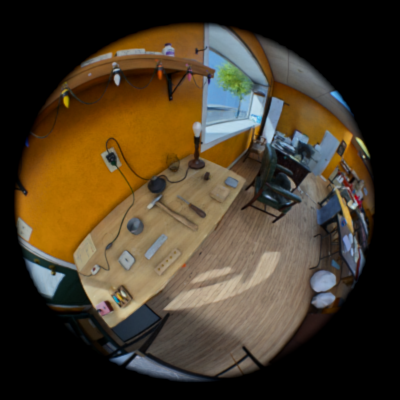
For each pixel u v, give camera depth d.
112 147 0.348
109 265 0.329
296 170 1.294
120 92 0.201
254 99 1.900
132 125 0.364
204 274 1.005
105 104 0.194
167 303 0.784
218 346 0.380
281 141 1.618
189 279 0.970
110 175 0.419
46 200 0.134
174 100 0.424
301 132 2.178
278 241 1.179
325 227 1.115
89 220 0.401
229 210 1.502
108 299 0.226
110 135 0.309
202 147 0.928
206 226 0.466
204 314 0.711
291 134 2.619
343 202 0.674
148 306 0.728
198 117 0.653
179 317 0.682
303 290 0.622
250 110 2.280
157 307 0.739
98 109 0.186
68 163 0.199
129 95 0.242
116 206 0.541
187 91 0.425
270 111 1.962
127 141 0.398
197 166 0.695
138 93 0.264
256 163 2.311
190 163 0.714
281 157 1.387
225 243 1.219
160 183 0.568
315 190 1.883
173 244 0.416
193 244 0.418
